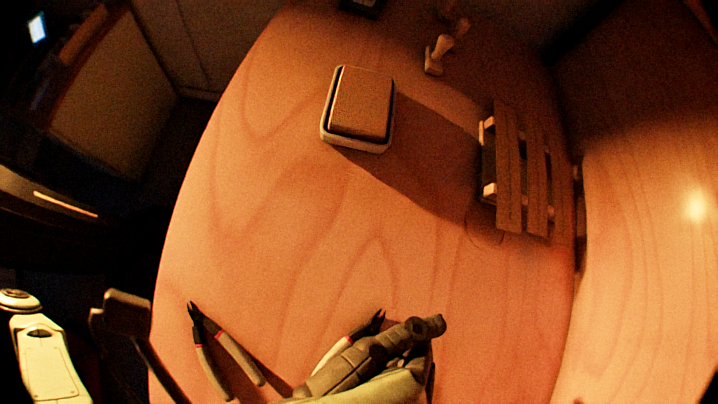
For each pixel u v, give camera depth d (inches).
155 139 40.90
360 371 5.29
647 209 9.16
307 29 14.21
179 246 9.62
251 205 10.92
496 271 12.85
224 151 11.19
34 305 3.32
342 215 11.76
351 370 5.25
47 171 30.00
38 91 11.21
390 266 11.66
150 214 30.32
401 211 12.45
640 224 9.58
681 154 6.45
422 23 16.86
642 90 9.40
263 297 10.06
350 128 11.49
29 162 16.38
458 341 11.40
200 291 9.40
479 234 13.14
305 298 10.47
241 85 12.23
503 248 13.31
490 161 14.10
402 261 11.84
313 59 13.63
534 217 12.74
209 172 10.78
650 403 3.81
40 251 9.08
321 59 13.75
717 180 3.50
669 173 7.49
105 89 22.21
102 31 16.27
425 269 11.99
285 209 11.24
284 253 10.76
